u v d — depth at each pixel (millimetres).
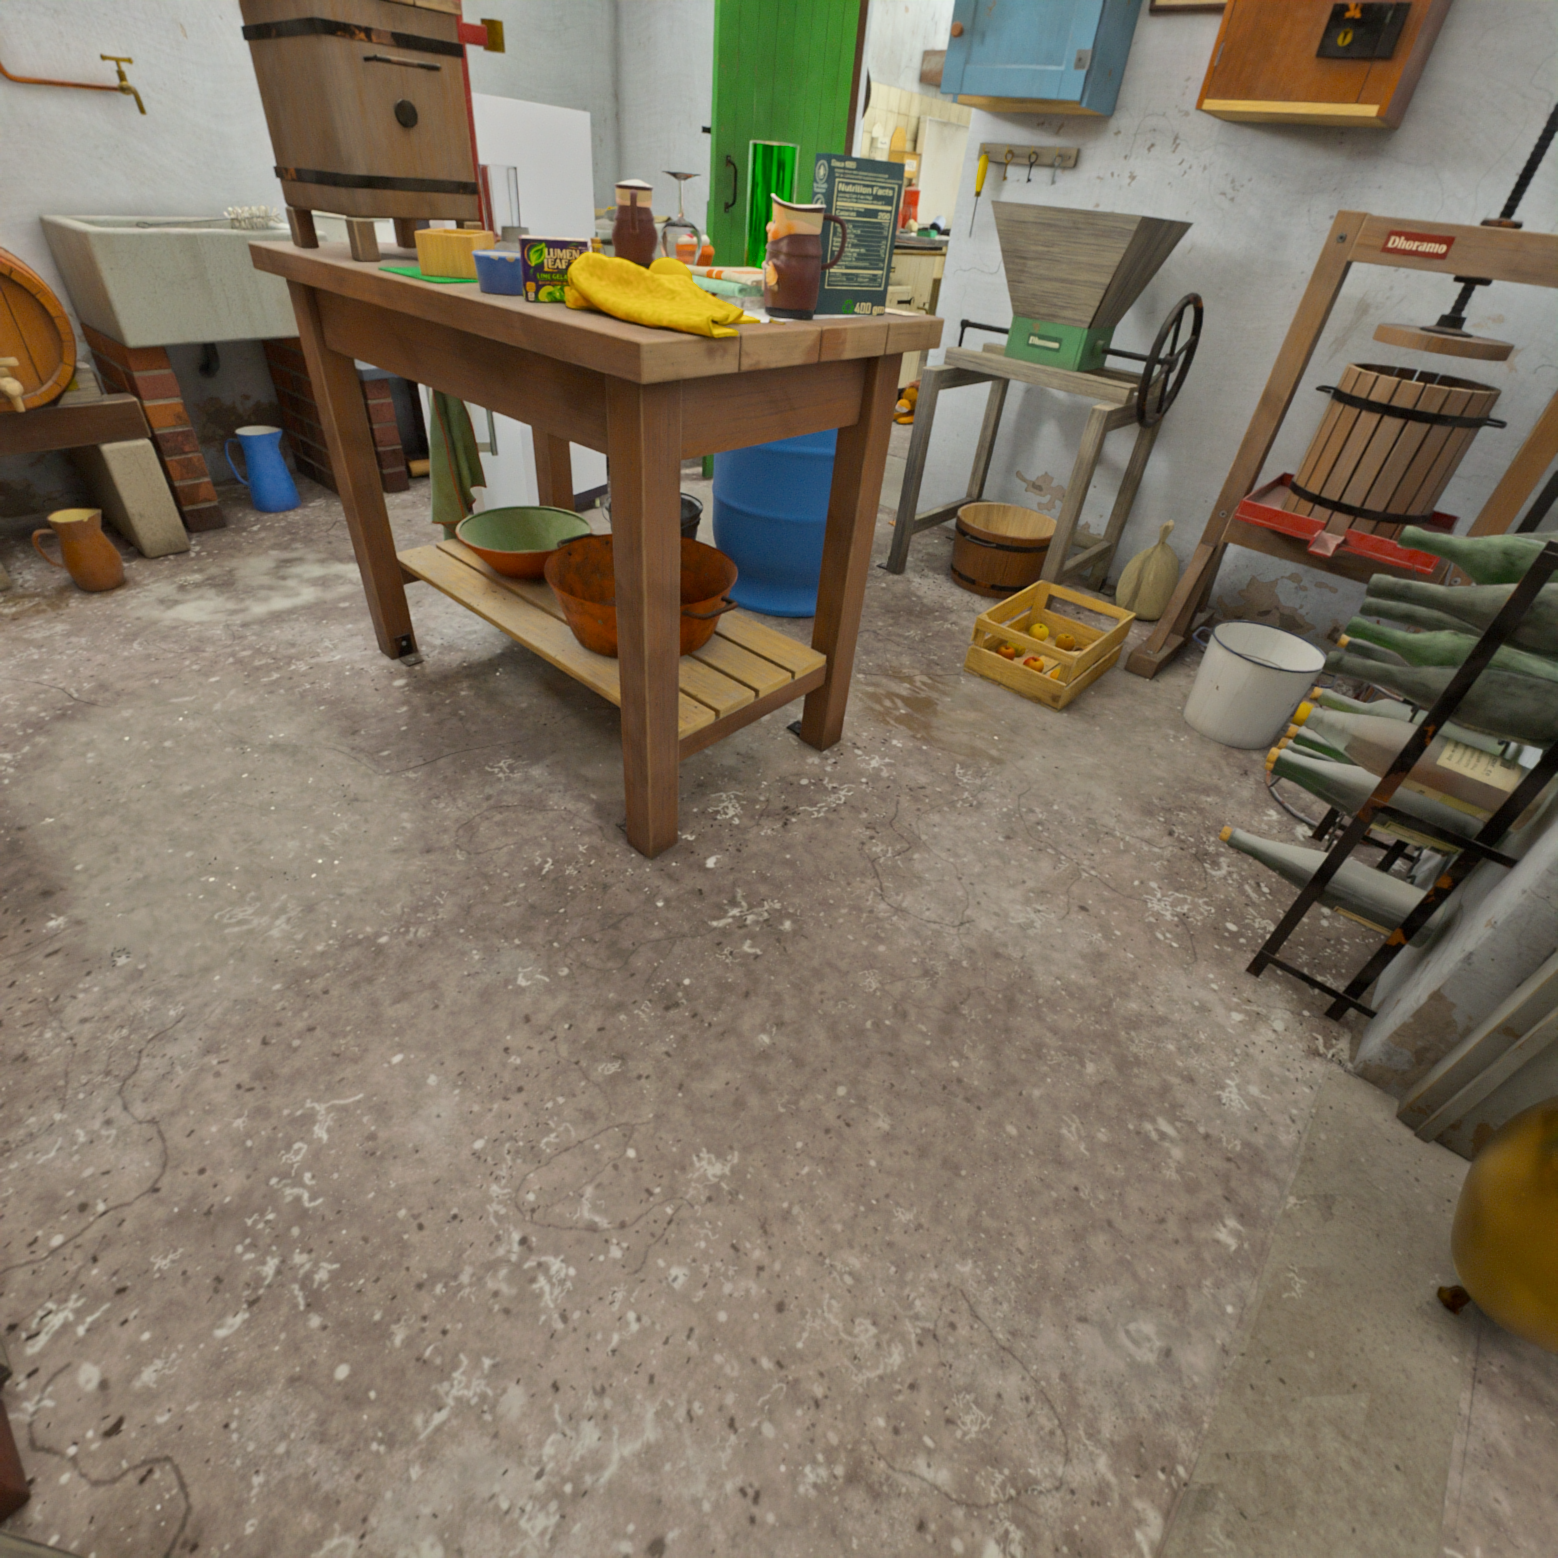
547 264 993
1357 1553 727
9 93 1973
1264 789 1739
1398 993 1159
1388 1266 940
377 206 1221
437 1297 840
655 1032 1125
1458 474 1923
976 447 2747
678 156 3066
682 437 1035
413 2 1133
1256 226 1987
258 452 2467
